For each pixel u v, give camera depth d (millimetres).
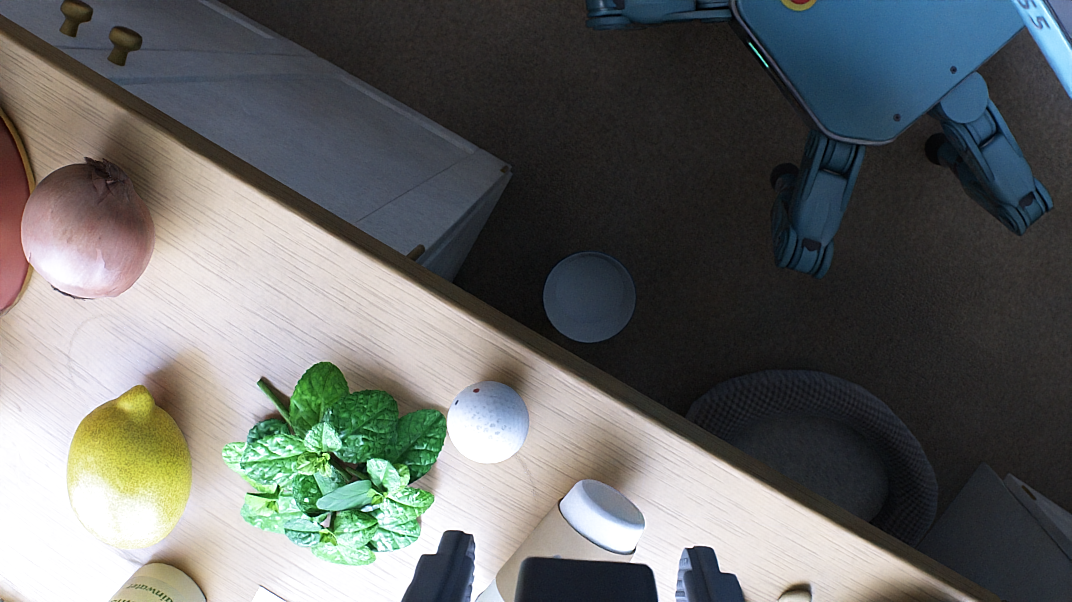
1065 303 1159
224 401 471
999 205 930
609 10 907
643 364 1253
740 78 1141
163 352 468
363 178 687
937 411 1222
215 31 931
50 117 442
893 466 1158
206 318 460
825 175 929
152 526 431
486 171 983
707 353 1239
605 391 448
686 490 454
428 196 719
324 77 1020
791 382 1146
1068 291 1154
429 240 601
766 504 452
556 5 1144
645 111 1166
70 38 569
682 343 1239
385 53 1183
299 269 447
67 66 441
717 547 461
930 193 1147
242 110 676
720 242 1198
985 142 908
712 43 1133
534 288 1242
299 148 664
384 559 485
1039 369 1188
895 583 456
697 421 1169
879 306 1194
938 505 1259
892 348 1207
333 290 448
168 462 433
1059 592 911
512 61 1168
